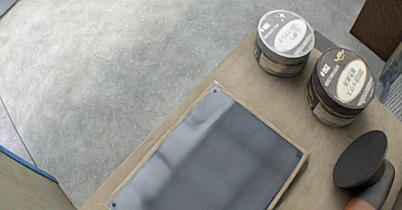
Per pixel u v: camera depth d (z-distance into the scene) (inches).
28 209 28.81
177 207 17.03
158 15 69.15
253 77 22.06
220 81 21.92
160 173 17.95
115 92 59.92
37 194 35.81
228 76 22.11
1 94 60.39
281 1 71.35
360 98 17.59
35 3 74.52
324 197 18.02
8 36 69.15
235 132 19.10
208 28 67.02
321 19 68.91
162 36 66.16
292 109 20.89
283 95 21.39
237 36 65.94
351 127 20.19
